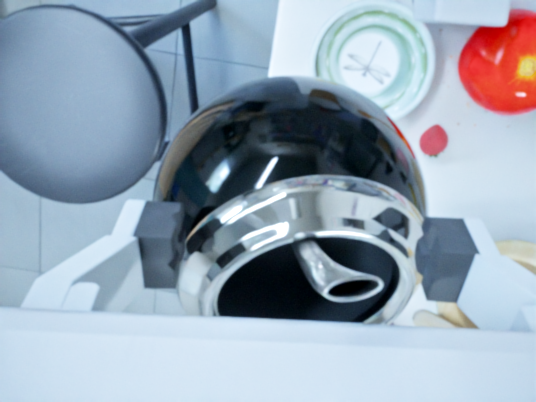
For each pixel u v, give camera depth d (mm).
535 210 444
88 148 748
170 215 129
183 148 155
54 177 764
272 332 90
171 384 80
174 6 1103
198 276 144
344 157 141
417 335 91
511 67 348
